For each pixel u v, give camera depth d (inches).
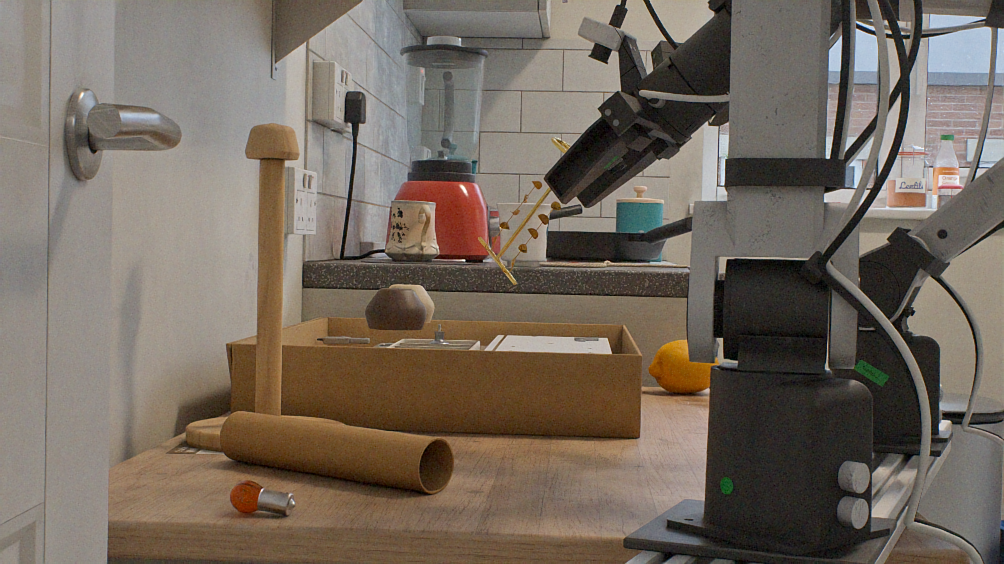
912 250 44.09
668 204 132.17
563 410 54.48
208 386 59.18
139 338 49.70
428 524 36.93
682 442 53.61
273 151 49.84
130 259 48.49
